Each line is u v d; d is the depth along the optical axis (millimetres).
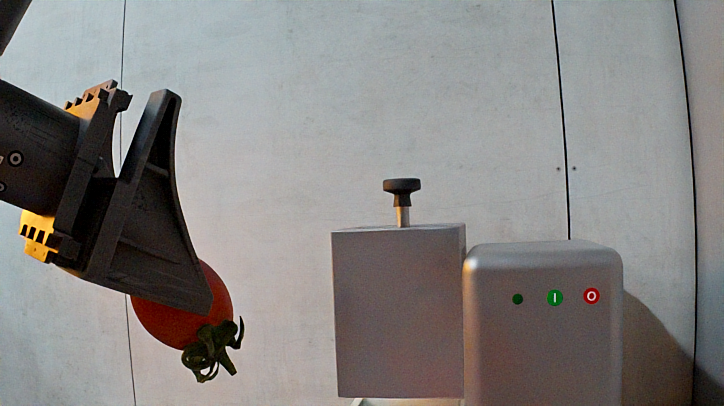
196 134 952
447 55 872
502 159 852
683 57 803
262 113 929
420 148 877
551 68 840
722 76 660
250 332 924
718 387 687
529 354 605
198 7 959
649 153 809
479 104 860
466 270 629
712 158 719
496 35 857
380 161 888
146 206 285
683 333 790
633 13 817
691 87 781
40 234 267
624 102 818
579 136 831
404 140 882
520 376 607
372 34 896
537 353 604
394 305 662
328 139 906
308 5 919
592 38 830
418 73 880
